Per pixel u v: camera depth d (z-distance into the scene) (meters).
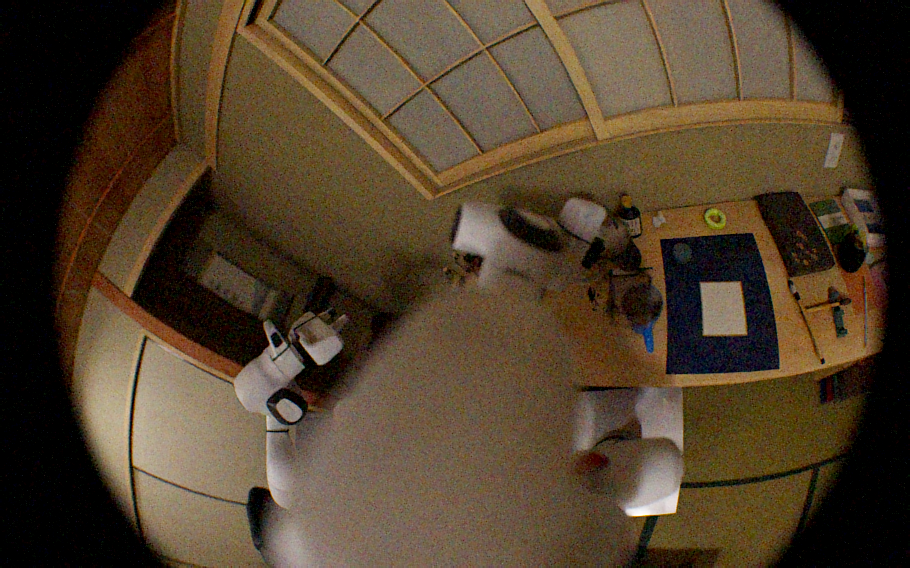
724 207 0.441
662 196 0.543
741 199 0.404
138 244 0.470
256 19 0.227
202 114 0.483
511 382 0.071
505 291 0.124
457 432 0.054
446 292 0.127
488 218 0.337
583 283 0.578
